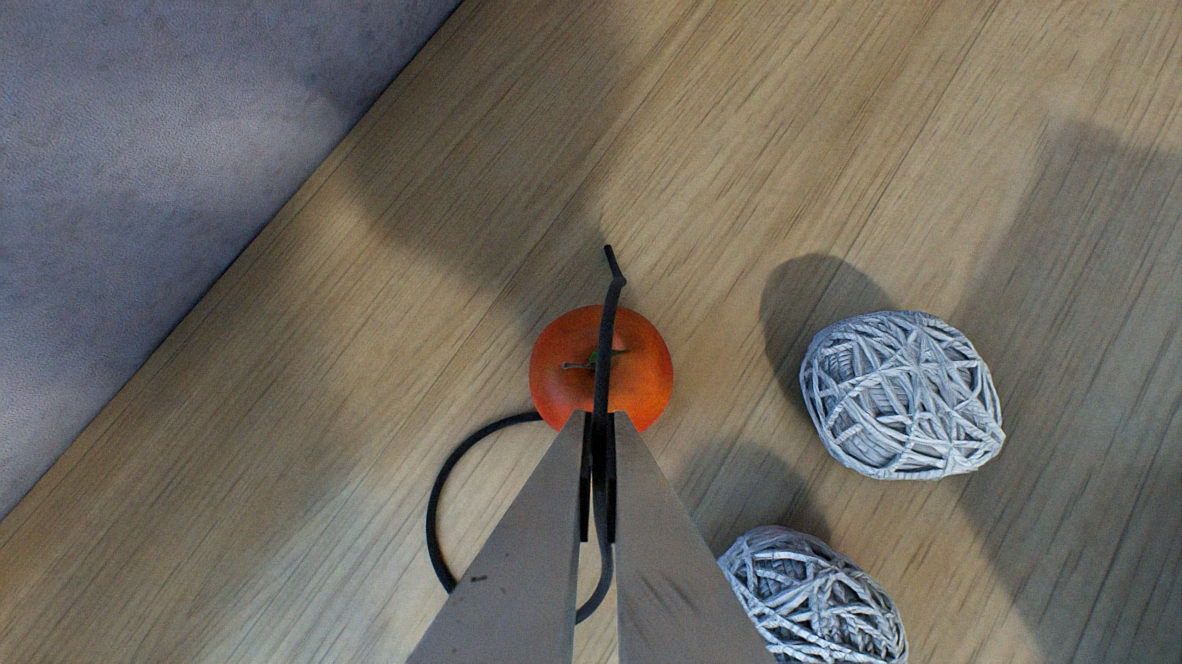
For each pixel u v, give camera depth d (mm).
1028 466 189
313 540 215
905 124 240
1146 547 177
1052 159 225
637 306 229
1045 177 223
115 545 226
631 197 247
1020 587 178
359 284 252
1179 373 192
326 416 232
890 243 223
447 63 290
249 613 210
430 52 294
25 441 230
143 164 209
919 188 229
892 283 217
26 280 197
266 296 257
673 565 74
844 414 171
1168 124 223
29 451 234
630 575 73
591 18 286
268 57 228
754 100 255
